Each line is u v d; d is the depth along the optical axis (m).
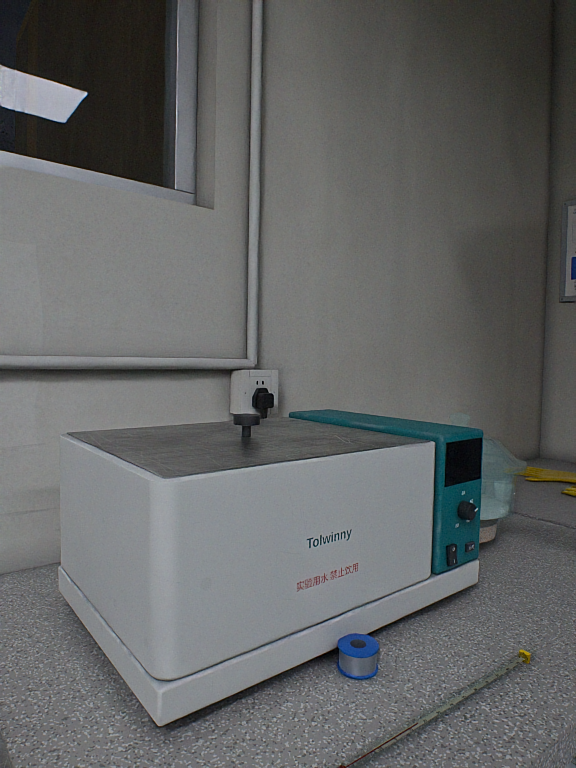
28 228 0.758
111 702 0.479
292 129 1.052
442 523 0.660
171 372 0.912
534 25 1.637
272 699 0.490
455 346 1.440
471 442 0.690
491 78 1.495
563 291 1.702
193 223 0.925
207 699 0.453
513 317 1.629
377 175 1.214
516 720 0.463
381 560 0.589
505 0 1.526
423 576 0.641
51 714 0.460
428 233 1.343
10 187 0.740
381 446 0.600
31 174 0.757
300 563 0.513
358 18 1.152
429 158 1.331
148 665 0.438
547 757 0.431
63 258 0.791
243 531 0.469
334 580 0.544
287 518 0.500
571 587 0.745
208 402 0.962
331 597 0.542
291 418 0.865
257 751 0.423
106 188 0.826
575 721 0.464
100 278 0.827
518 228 1.624
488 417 1.565
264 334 1.033
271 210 1.029
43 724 0.447
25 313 0.761
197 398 0.947
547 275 1.754
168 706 0.429
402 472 0.605
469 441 0.687
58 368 0.778
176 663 0.433
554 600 0.703
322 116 1.100
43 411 0.784
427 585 0.647
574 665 0.550
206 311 0.950
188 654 0.439
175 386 0.918
